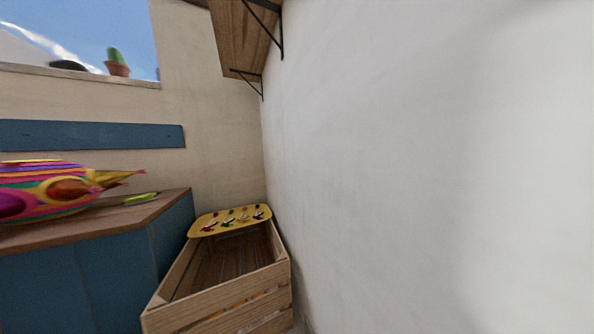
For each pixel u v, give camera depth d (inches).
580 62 2.59
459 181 4.17
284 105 17.98
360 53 6.90
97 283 14.63
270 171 30.38
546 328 3.13
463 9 3.80
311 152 12.48
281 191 23.36
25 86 20.67
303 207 15.32
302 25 11.87
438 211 4.69
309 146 12.72
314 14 10.14
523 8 3.04
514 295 3.48
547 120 2.91
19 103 20.61
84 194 16.07
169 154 28.71
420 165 5.03
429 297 5.15
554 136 2.86
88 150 23.96
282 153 20.79
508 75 3.27
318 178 11.77
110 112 24.58
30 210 14.51
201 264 25.91
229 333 14.90
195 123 30.03
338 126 8.87
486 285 3.88
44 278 13.07
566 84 2.72
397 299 6.31
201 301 13.38
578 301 2.80
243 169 35.34
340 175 9.13
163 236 18.70
